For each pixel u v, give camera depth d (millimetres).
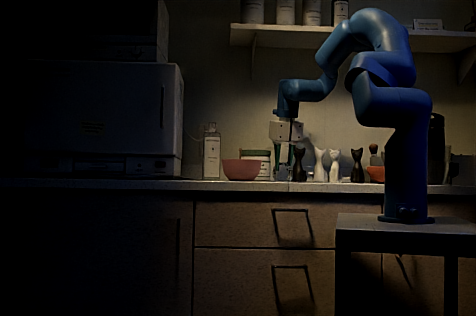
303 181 1476
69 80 1386
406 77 1119
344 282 904
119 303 1332
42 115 1378
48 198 1334
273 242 1361
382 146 1836
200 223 1353
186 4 1821
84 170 1387
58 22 1552
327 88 1574
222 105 1811
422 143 1062
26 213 1330
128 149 1386
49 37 1436
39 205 1332
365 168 1813
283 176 1796
